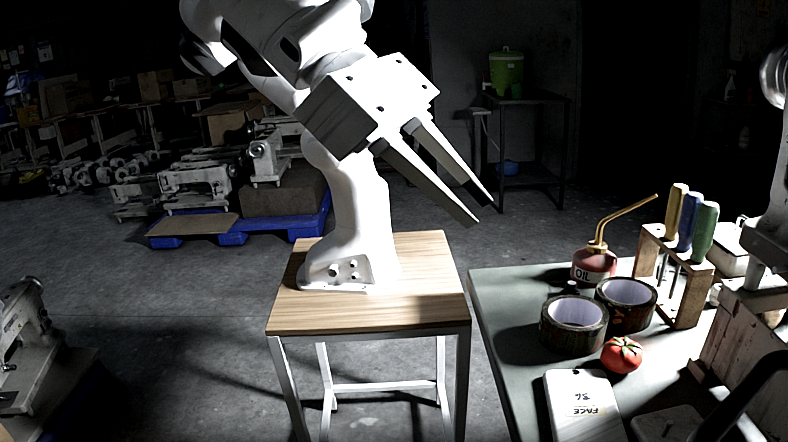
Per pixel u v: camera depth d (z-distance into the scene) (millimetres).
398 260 1061
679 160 3443
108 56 6557
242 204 2797
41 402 1278
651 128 4808
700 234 572
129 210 3343
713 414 106
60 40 6404
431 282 959
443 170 3503
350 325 835
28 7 6122
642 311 616
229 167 2890
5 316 1254
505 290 786
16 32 6295
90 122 5813
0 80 6651
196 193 3137
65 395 1335
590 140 4714
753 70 3053
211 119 3620
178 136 6091
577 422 477
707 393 494
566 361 598
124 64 6623
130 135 5650
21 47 6402
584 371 556
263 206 2802
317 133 393
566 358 603
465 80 3204
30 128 5990
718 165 3103
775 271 381
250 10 389
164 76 4988
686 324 620
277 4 384
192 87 4814
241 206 2803
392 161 405
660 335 620
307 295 942
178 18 6333
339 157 396
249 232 2928
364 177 854
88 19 6277
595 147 4433
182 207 2948
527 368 594
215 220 2809
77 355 1531
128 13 6268
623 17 5832
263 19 390
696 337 601
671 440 424
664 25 4856
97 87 6774
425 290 931
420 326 831
